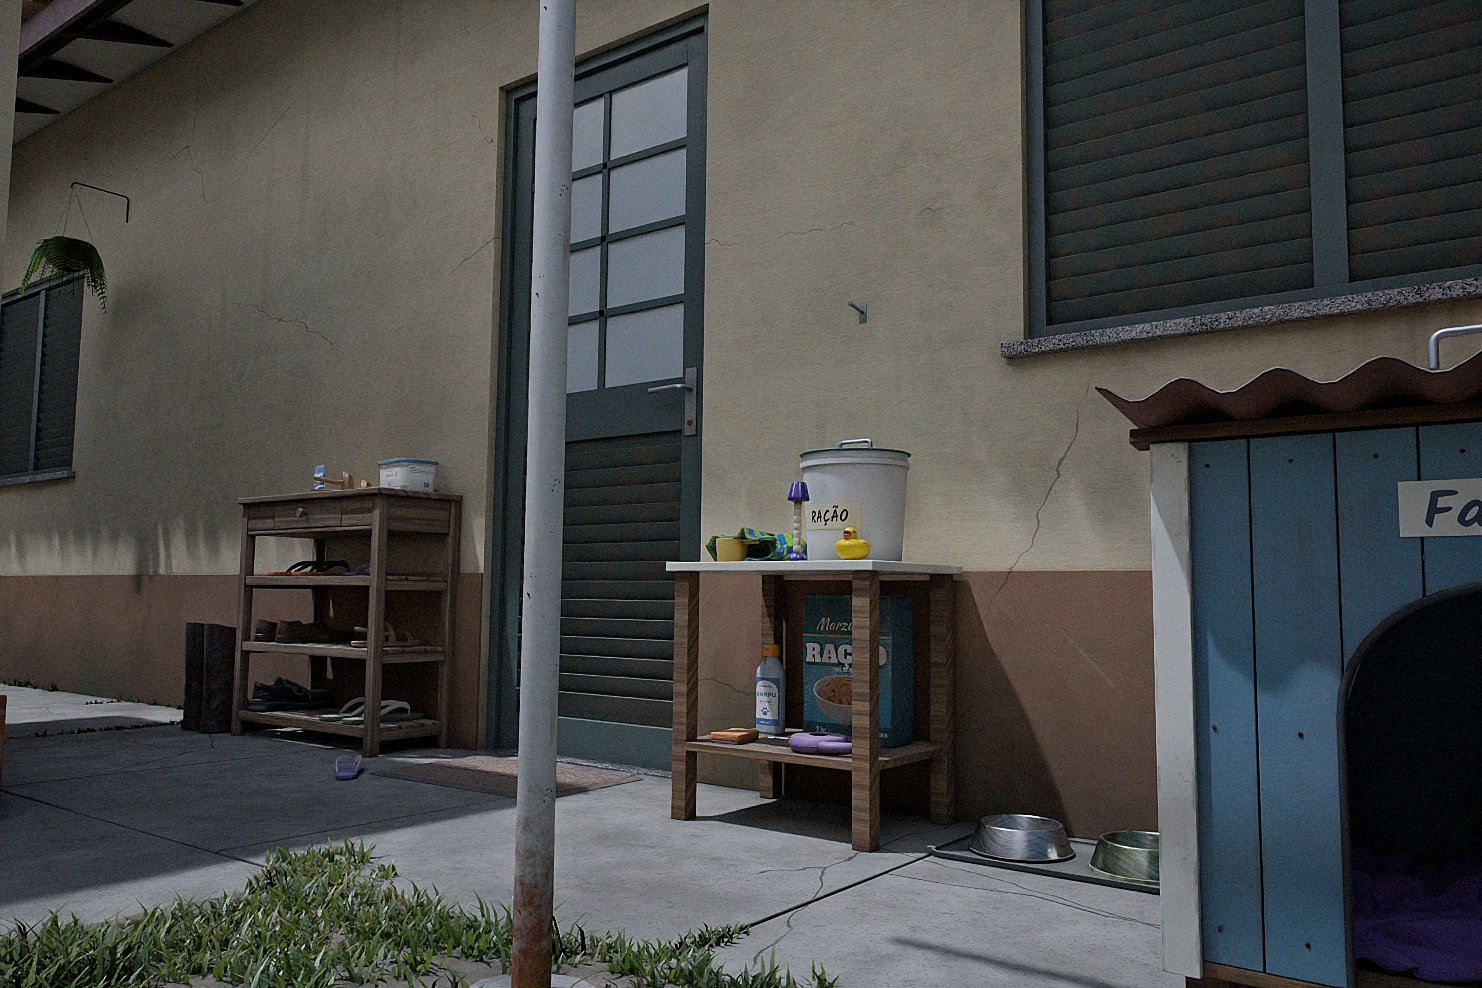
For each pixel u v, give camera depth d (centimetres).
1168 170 230.1
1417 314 196.8
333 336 405.2
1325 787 121.4
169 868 192.2
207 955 140.3
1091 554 228.8
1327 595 122.8
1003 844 203.4
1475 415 116.1
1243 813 126.2
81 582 513.4
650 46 322.6
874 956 149.4
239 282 449.7
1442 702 177.7
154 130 507.2
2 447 602.7
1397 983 121.1
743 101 295.4
